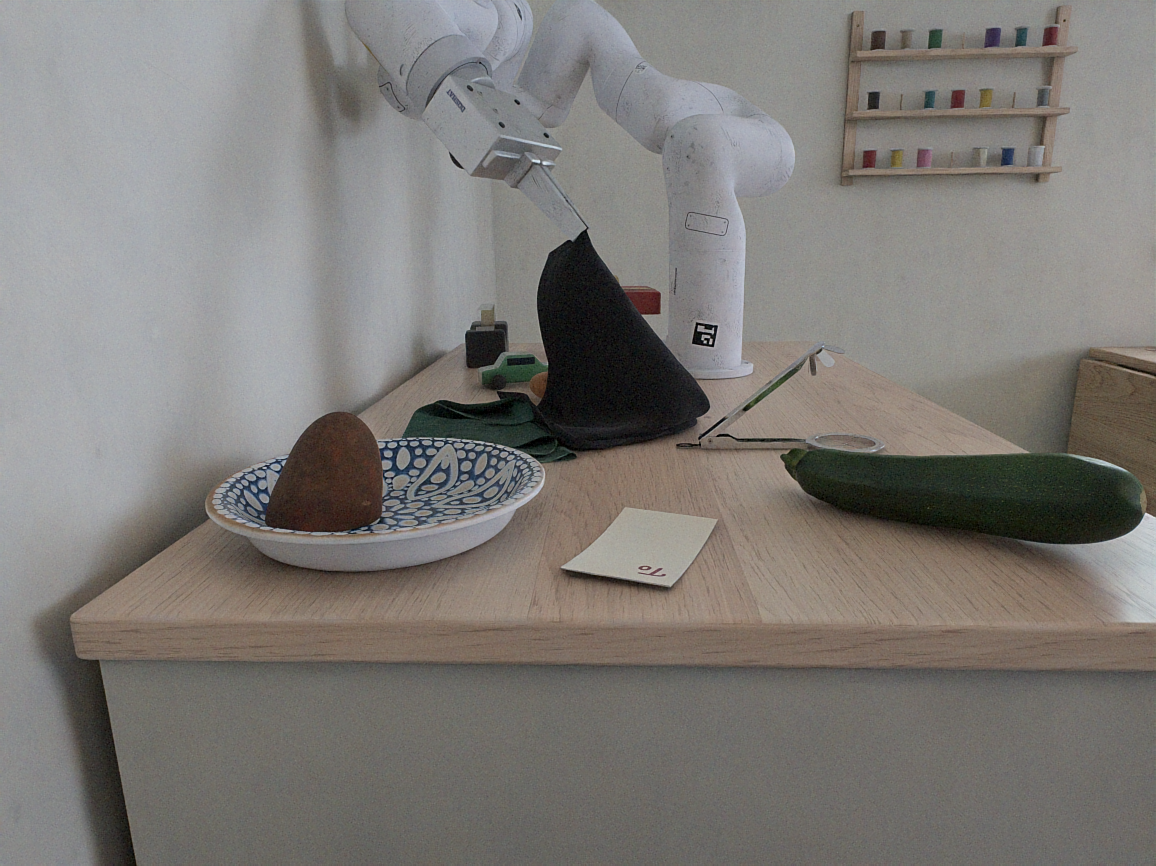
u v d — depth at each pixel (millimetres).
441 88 645
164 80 491
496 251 1838
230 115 575
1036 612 361
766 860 399
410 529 391
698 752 385
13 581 367
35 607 381
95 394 425
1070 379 1854
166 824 409
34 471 380
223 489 459
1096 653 352
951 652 355
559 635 361
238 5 587
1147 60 1680
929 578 398
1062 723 372
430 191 1198
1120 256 1781
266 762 397
